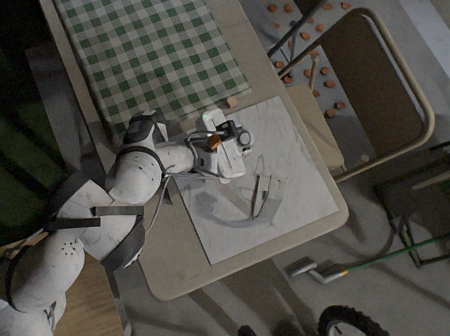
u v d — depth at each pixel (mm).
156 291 1254
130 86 1433
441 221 2053
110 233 880
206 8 1521
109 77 1440
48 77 2247
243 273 1977
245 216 1315
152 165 1004
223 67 1455
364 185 2099
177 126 1399
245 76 1448
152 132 1177
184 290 1256
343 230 2036
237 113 1410
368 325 1530
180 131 1394
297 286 1963
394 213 2041
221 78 1443
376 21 1358
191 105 1414
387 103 1378
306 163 1364
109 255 880
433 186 2101
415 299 1952
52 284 869
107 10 1514
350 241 2022
